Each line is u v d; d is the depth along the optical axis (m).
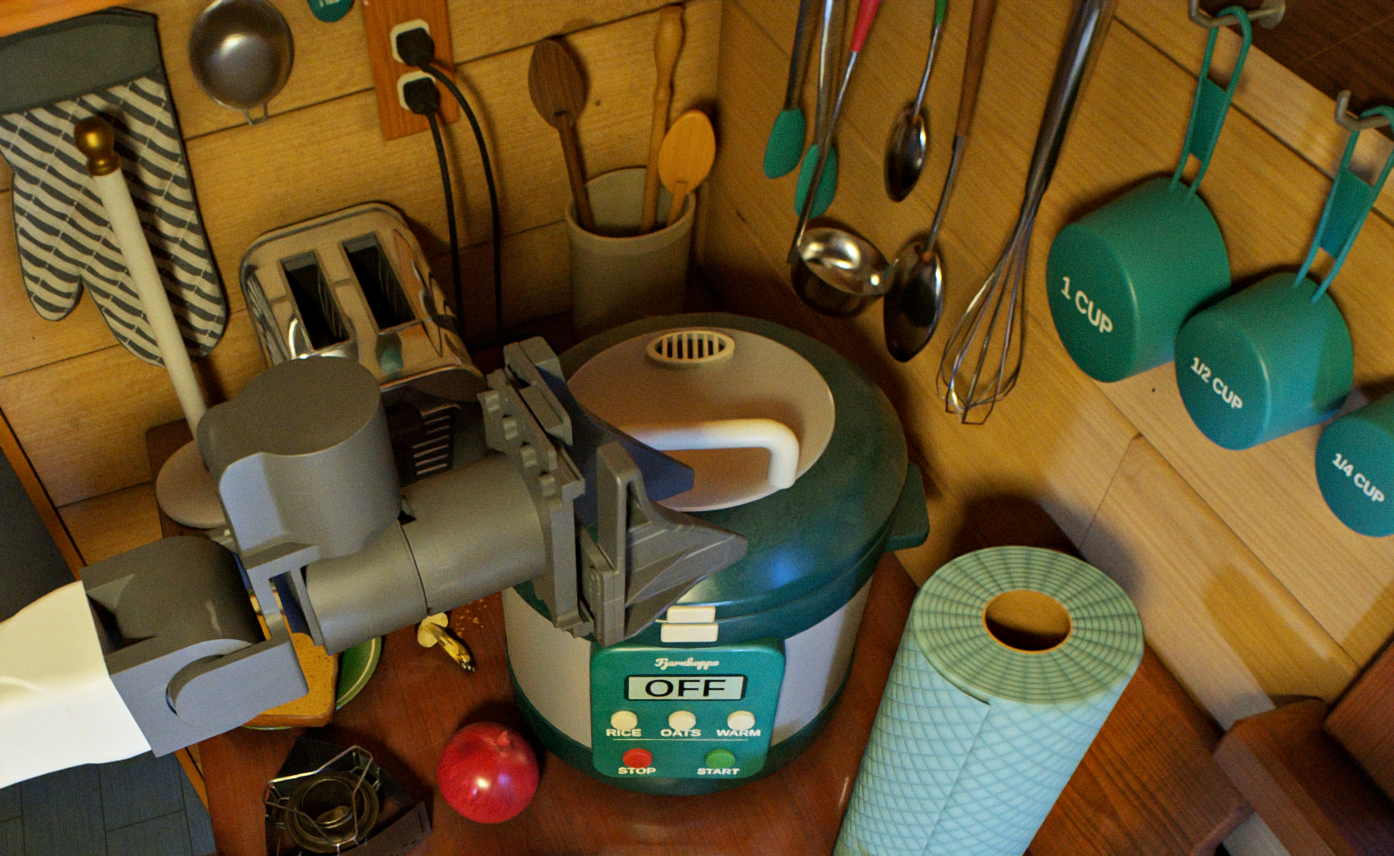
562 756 0.886
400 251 1.012
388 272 1.025
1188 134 0.536
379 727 0.964
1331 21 0.465
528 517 0.480
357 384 0.426
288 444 0.413
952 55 0.728
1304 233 0.522
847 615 0.755
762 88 0.986
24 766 0.487
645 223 1.098
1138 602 0.702
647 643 0.718
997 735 0.588
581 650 0.760
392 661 1.000
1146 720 0.695
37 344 1.116
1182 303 0.558
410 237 1.026
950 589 0.608
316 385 0.429
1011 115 0.690
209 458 0.425
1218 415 0.543
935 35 0.689
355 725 0.969
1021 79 0.673
